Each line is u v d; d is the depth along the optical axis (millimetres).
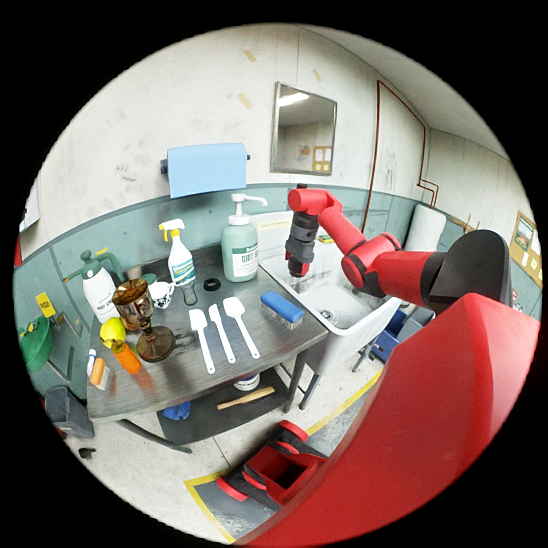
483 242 111
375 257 358
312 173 936
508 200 732
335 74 564
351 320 1077
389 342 1255
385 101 810
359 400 1161
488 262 97
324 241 1145
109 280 491
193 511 398
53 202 287
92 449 430
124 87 209
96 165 366
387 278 300
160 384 391
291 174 879
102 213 489
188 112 462
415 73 366
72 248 448
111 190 469
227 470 724
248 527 363
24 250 221
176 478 588
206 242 843
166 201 640
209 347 513
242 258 709
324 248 1138
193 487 566
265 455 434
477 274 106
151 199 596
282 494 227
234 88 472
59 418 373
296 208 502
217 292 718
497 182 788
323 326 644
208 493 554
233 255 696
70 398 534
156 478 533
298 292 1194
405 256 270
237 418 814
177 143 526
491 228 1124
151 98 330
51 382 466
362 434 59
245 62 384
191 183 538
